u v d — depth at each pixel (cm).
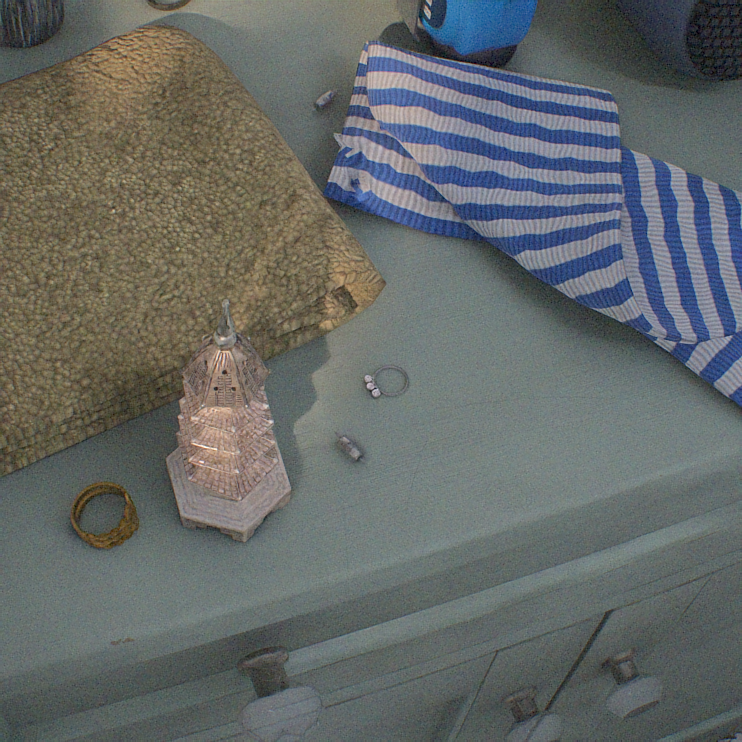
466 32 48.5
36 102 47.0
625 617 62.3
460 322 45.8
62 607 39.2
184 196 45.2
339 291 44.5
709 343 44.9
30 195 44.8
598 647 65.2
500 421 43.9
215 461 38.2
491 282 46.8
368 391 44.0
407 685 58.5
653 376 45.3
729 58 49.6
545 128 48.3
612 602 59.4
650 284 45.8
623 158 48.2
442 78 48.2
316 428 43.2
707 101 52.5
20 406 40.1
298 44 52.2
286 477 41.2
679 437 44.1
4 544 40.1
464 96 48.0
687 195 47.7
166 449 42.4
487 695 65.0
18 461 41.1
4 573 39.6
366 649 52.5
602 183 46.9
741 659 86.8
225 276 43.3
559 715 75.3
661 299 45.5
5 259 43.3
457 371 44.8
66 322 42.1
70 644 38.6
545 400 44.5
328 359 44.6
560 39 53.6
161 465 42.1
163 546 40.6
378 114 47.8
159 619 39.3
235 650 49.3
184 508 40.4
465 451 43.2
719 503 55.8
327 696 55.7
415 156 47.2
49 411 40.2
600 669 69.4
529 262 45.5
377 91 47.7
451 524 41.8
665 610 64.1
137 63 47.9
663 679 81.9
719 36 48.4
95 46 51.4
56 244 43.8
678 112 52.0
